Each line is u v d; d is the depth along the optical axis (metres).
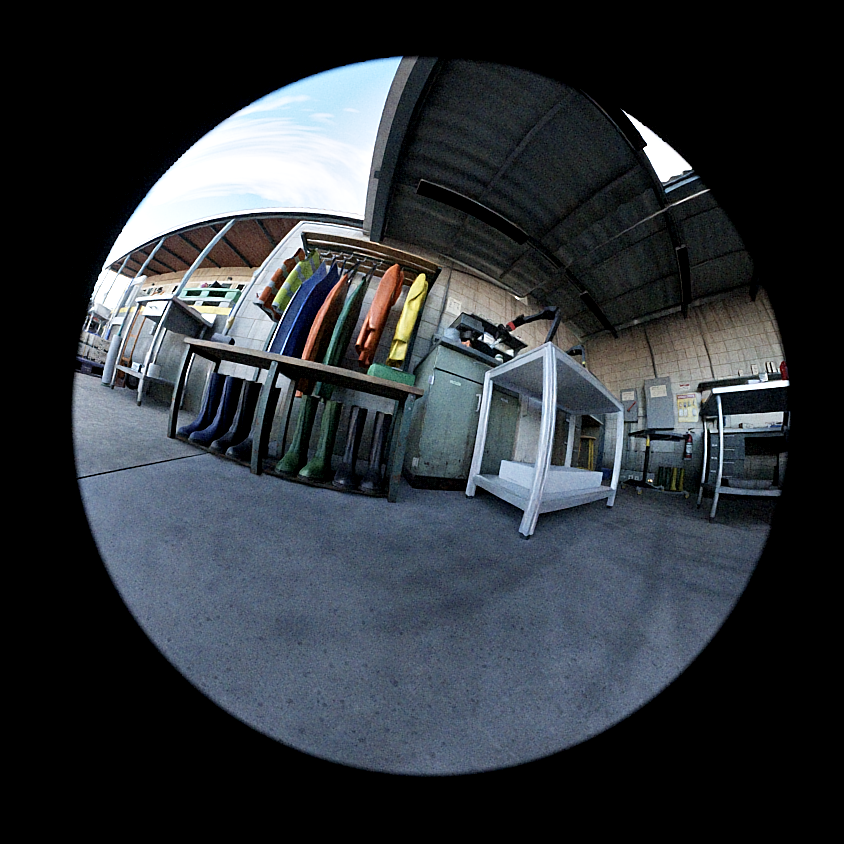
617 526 0.478
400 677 0.069
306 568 0.214
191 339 0.320
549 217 0.945
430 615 0.185
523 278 2.006
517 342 1.847
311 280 0.892
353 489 0.647
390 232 1.473
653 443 1.541
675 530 0.252
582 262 1.323
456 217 1.224
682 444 1.034
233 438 0.512
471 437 1.003
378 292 0.942
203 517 0.159
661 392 1.412
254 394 0.635
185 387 0.641
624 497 0.979
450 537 0.476
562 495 0.585
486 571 0.318
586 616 0.127
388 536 0.422
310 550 0.267
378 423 0.831
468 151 0.456
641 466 1.674
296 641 0.074
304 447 0.712
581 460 1.964
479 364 1.049
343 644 0.099
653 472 1.439
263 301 0.715
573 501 0.560
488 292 1.945
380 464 0.802
